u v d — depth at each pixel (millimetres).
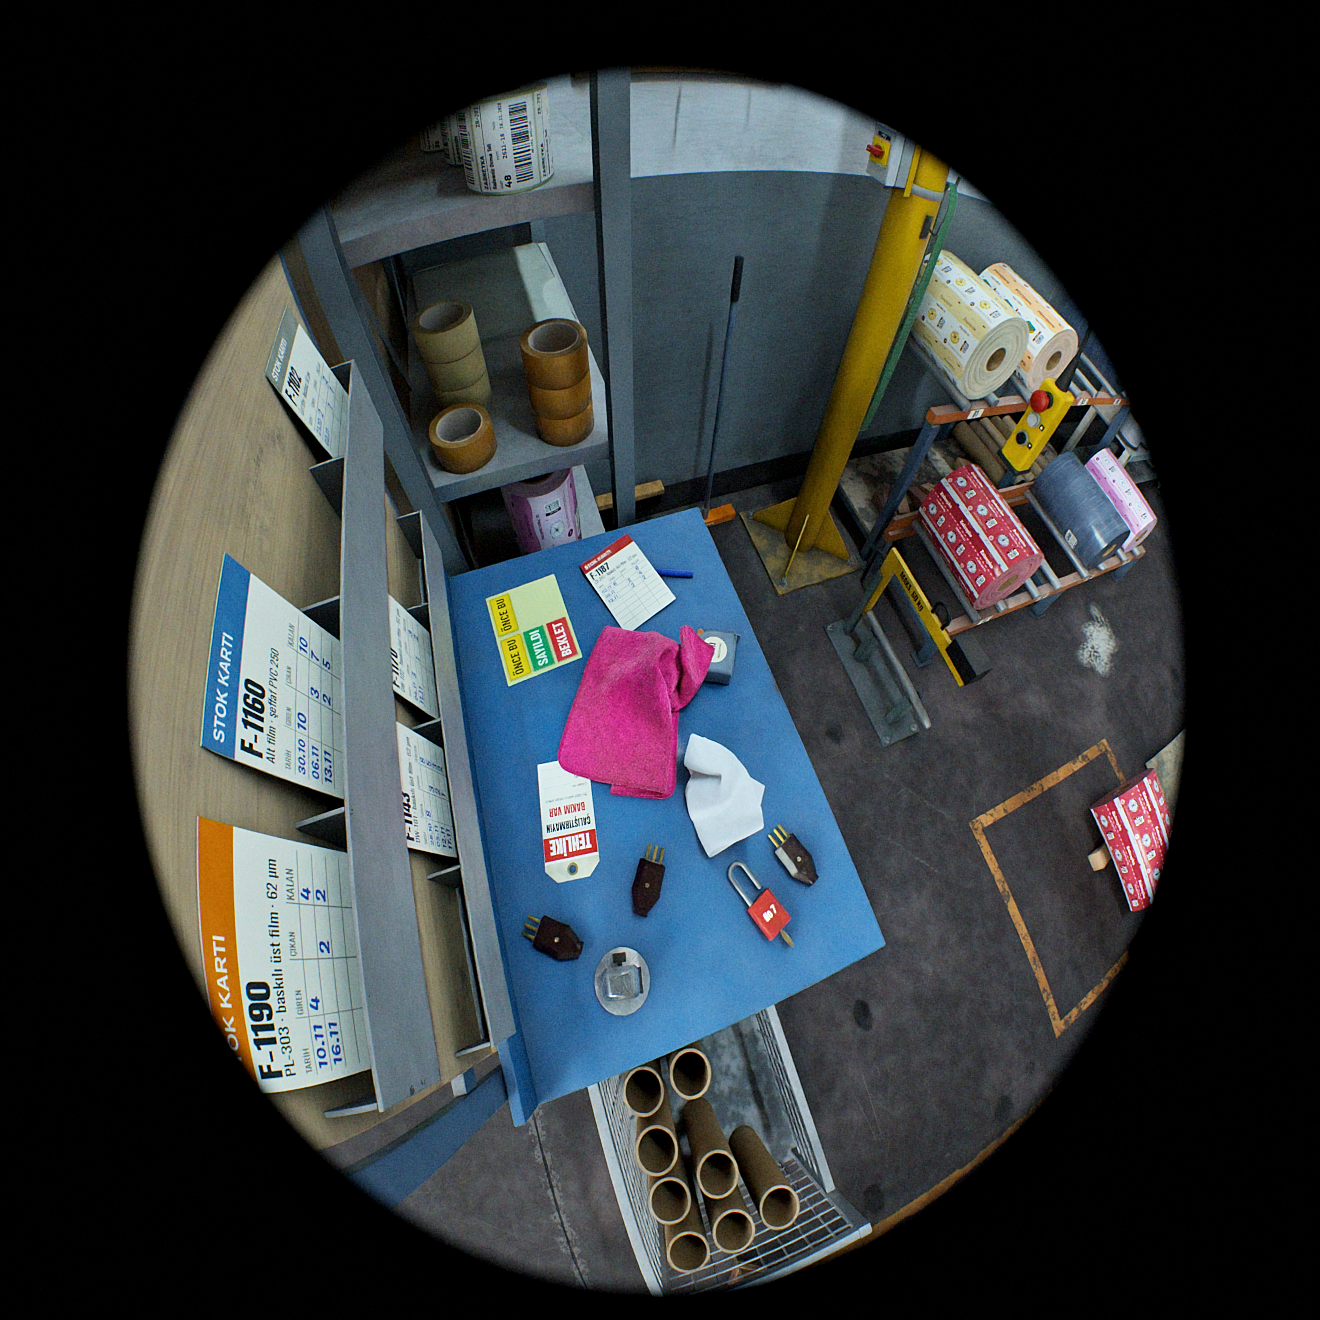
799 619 2003
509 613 787
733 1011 563
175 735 168
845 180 1280
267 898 194
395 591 521
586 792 669
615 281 565
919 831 1648
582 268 1296
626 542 838
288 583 294
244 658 225
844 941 597
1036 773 1743
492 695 727
